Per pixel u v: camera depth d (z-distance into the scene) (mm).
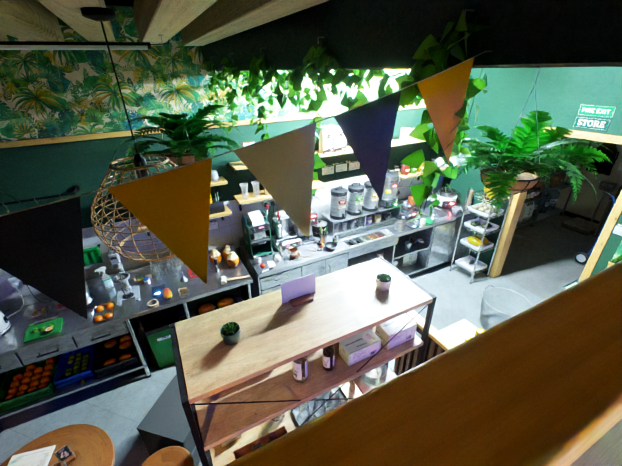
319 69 1147
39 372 3072
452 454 54
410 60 816
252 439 1836
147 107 2840
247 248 3666
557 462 56
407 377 67
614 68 2977
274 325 1510
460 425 58
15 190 2662
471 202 4584
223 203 3347
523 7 566
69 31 2411
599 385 65
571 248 5335
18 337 2661
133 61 2660
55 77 2482
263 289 3441
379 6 868
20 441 2731
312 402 2026
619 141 3059
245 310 1609
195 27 1793
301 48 1297
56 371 3030
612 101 3043
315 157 1324
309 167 553
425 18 749
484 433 57
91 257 3081
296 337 1439
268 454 54
